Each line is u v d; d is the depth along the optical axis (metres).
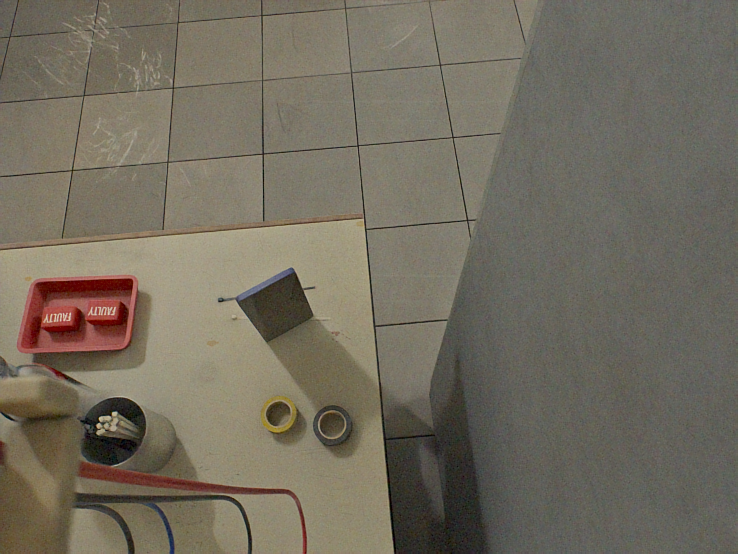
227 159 2.050
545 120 0.465
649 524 0.344
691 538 0.298
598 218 0.379
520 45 2.226
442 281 1.831
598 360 0.399
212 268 0.876
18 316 0.853
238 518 0.731
